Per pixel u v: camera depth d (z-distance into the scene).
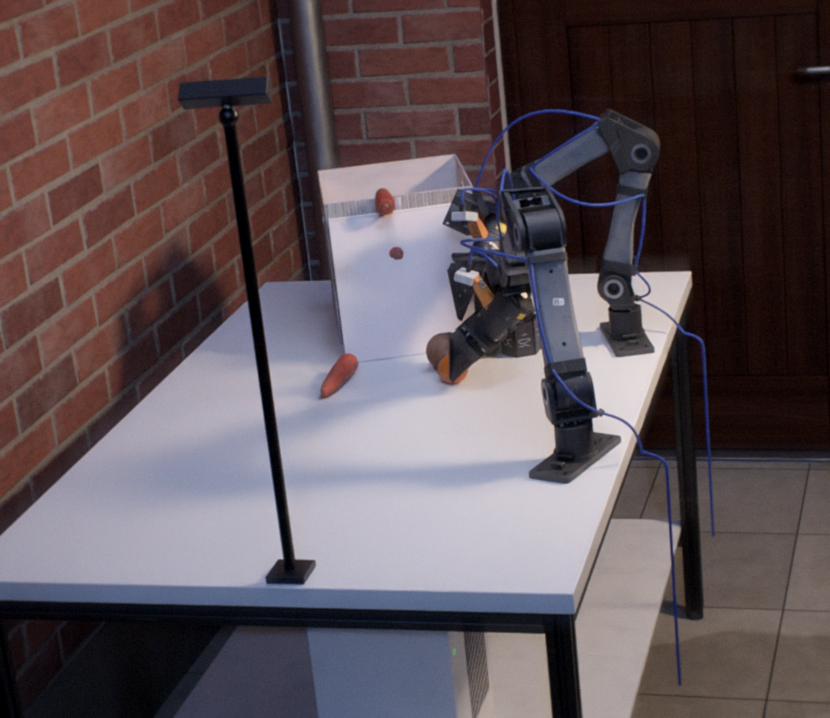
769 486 4.779
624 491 4.845
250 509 2.941
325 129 4.684
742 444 4.998
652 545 3.987
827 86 4.599
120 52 3.828
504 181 3.428
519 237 2.973
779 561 4.367
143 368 3.934
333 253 3.579
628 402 3.213
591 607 3.744
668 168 4.794
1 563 2.844
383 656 3.116
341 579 2.665
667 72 4.706
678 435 3.986
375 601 2.629
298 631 3.779
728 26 4.623
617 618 3.688
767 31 4.602
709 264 4.855
